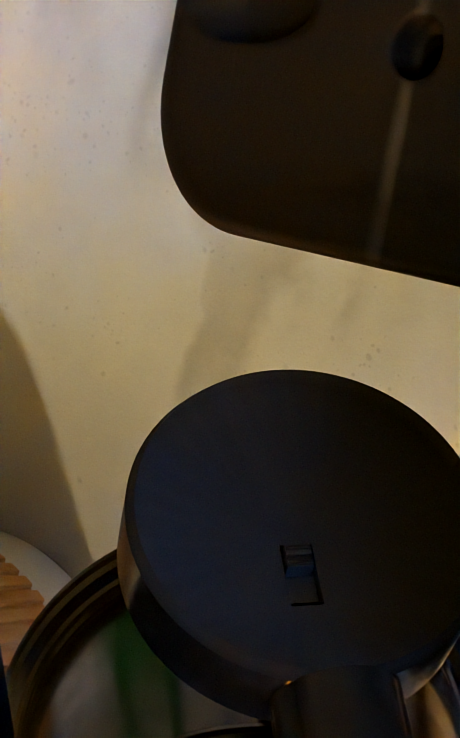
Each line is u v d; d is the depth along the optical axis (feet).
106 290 0.957
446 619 0.294
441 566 0.301
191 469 0.307
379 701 0.280
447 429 0.852
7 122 0.985
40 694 0.400
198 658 0.290
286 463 0.312
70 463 0.982
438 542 0.305
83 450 0.976
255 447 0.313
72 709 0.365
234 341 0.915
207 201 0.338
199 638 0.286
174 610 0.288
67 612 0.404
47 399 0.987
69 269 0.970
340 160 0.309
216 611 0.287
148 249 0.940
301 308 0.891
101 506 0.972
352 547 0.301
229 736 0.313
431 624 0.293
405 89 0.297
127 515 0.301
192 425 0.314
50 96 0.967
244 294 0.909
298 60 0.319
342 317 0.879
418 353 0.857
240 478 0.308
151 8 0.925
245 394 0.321
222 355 0.920
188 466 0.307
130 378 0.954
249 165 0.329
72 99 0.959
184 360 0.933
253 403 0.320
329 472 0.312
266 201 0.324
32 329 0.988
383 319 0.866
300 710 0.280
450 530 0.307
